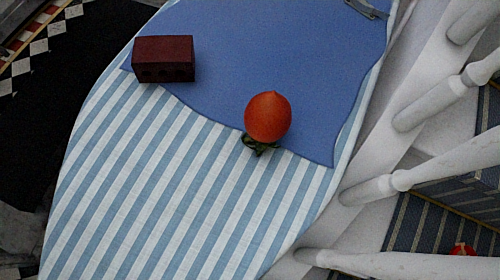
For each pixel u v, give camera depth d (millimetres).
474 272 161
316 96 441
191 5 471
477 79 273
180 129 398
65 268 320
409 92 405
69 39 1125
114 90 404
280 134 359
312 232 523
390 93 469
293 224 376
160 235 351
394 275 243
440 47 372
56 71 1070
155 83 416
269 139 361
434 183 586
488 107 514
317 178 400
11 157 940
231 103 419
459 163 239
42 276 312
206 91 420
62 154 1028
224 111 413
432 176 281
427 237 631
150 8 1223
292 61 457
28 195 910
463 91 298
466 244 637
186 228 358
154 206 361
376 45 494
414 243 623
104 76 409
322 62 463
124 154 377
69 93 1047
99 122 386
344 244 610
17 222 961
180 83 417
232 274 346
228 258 352
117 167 370
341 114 436
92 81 1075
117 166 371
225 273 345
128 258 336
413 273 218
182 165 383
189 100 411
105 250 335
